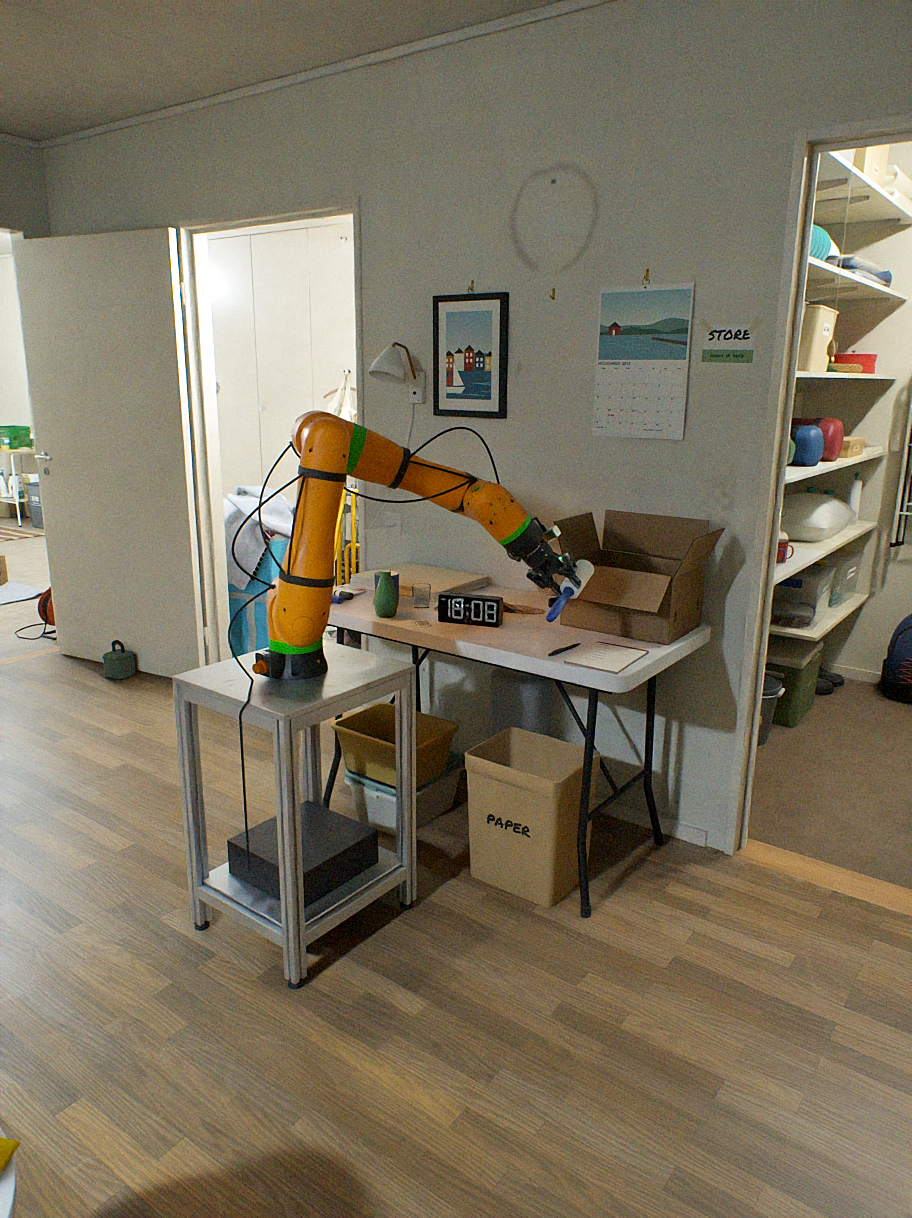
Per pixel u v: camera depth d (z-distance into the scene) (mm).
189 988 2120
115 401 3997
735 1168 1657
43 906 2438
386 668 2243
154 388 3870
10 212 4091
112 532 4200
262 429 5721
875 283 3370
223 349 5790
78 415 4128
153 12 2630
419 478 2138
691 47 2342
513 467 2943
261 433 5734
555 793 2341
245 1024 2006
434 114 2851
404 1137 1715
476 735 3280
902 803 3093
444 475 2157
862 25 2103
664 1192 1607
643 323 2564
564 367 2755
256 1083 1840
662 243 2492
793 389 2404
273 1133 1720
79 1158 1662
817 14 2154
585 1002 2089
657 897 2514
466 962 2225
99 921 2374
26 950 2253
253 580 4313
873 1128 1750
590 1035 1985
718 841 2768
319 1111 1772
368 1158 1668
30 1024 1999
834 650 4411
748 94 2281
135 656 4323
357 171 3083
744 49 2266
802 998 2113
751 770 2701
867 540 4214
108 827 2862
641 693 2825
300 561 1921
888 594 4207
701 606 2569
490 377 2906
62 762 3333
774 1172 1650
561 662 2244
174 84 3282
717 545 2574
